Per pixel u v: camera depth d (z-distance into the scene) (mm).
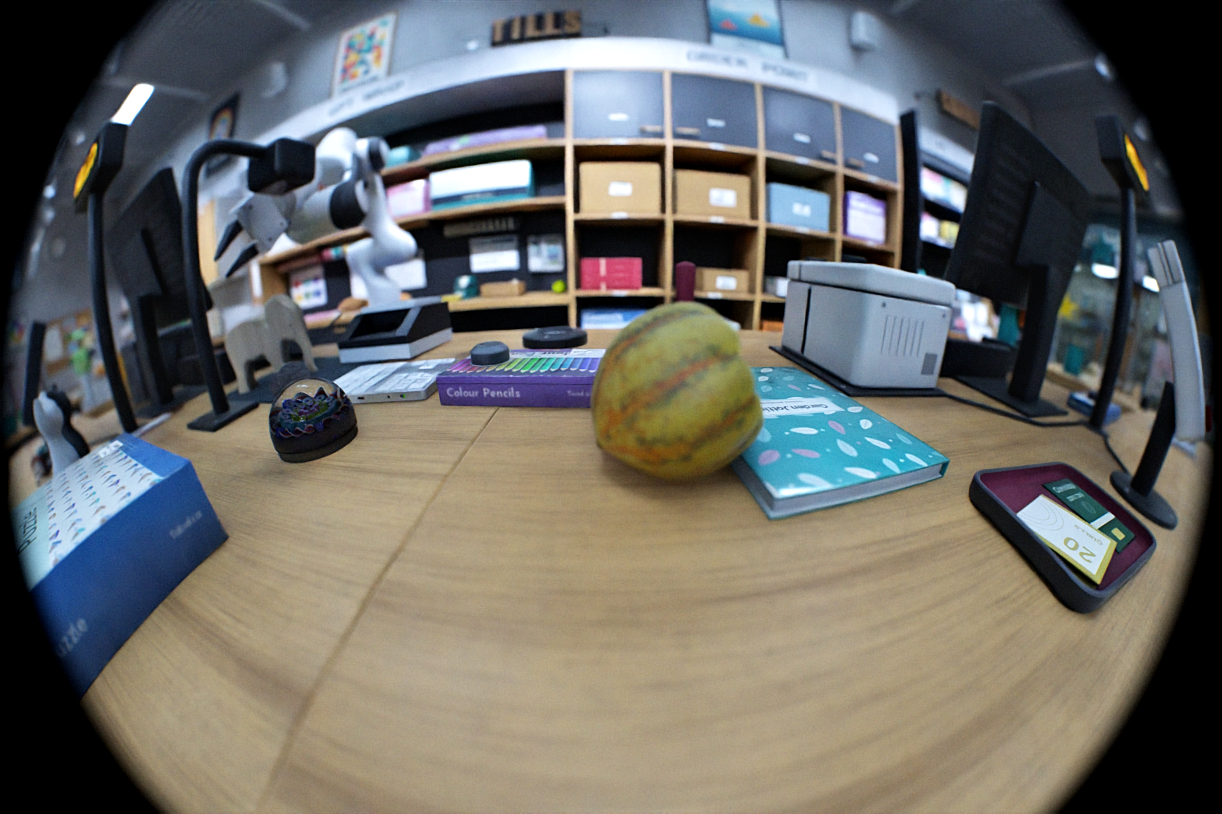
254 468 177
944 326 282
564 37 1375
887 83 1383
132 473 71
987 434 211
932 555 111
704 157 1532
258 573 100
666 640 99
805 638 92
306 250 1751
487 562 131
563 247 1948
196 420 232
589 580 124
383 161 705
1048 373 543
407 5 1211
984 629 68
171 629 53
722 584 120
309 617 89
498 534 147
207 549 96
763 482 159
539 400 284
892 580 106
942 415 256
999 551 98
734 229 1755
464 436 238
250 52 975
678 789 53
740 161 1528
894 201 1424
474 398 288
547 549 140
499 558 134
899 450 177
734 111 1288
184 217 164
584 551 139
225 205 1495
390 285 970
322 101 1458
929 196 1458
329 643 82
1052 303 214
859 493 159
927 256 1799
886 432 201
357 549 128
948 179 1545
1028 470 134
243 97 1261
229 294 1962
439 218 1718
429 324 502
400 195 1583
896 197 1399
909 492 157
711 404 138
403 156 1480
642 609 111
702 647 95
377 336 453
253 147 223
